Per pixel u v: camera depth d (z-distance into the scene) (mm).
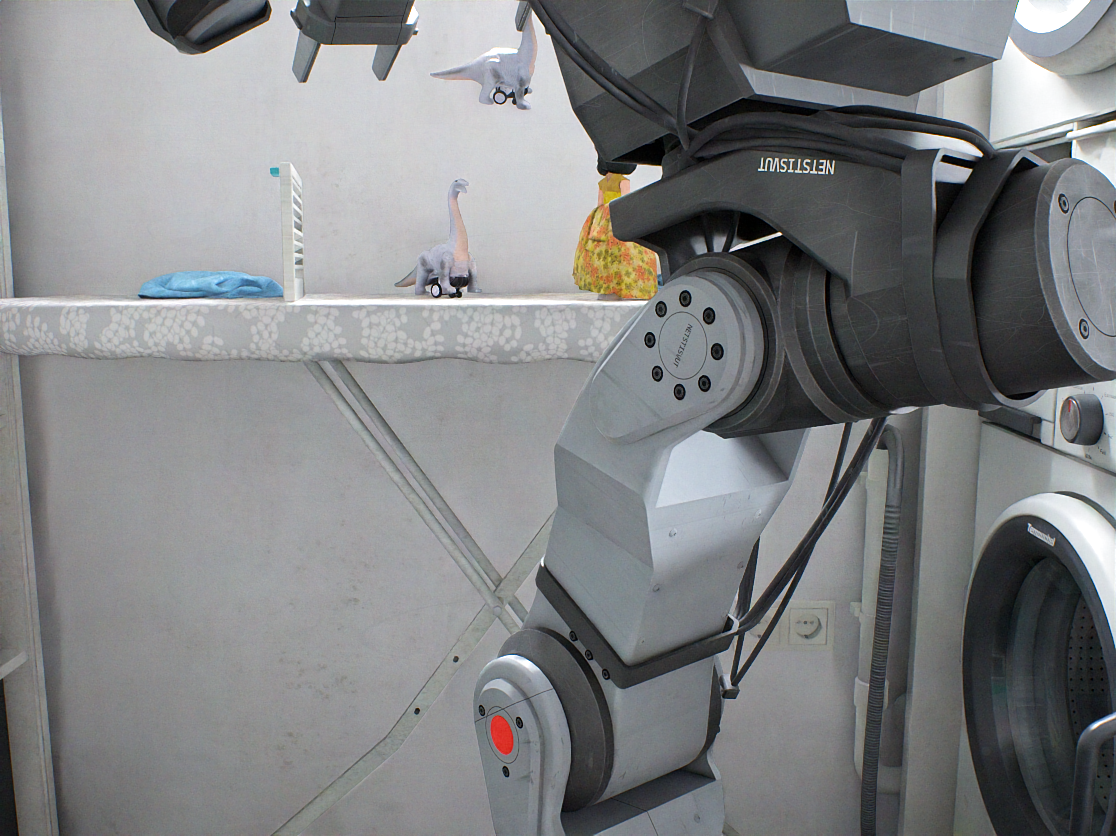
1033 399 553
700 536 724
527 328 1116
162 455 1548
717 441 753
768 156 582
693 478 714
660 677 774
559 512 785
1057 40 1022
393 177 1478
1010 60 1252
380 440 1536
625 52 610
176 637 1590
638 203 668
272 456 1544
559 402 1521
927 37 562
